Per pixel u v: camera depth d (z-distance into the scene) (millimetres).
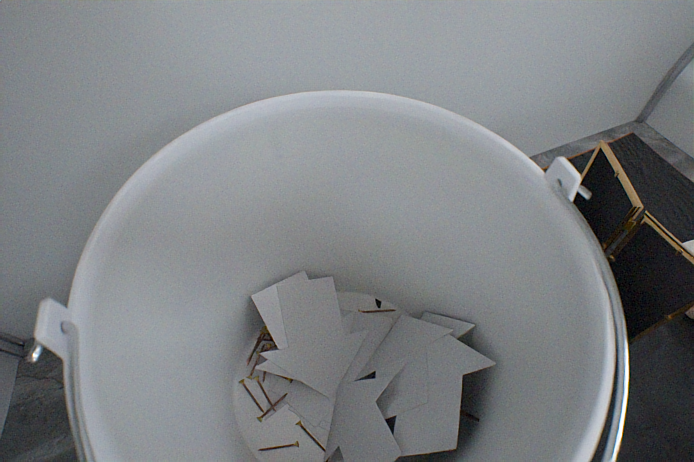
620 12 449
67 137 251
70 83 221
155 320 246
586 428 125
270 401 383
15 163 238
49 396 362
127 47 228
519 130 580
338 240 396
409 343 378
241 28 269
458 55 398
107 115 261
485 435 242
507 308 279
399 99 264
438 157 284
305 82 342
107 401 147
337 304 422
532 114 562
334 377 396
